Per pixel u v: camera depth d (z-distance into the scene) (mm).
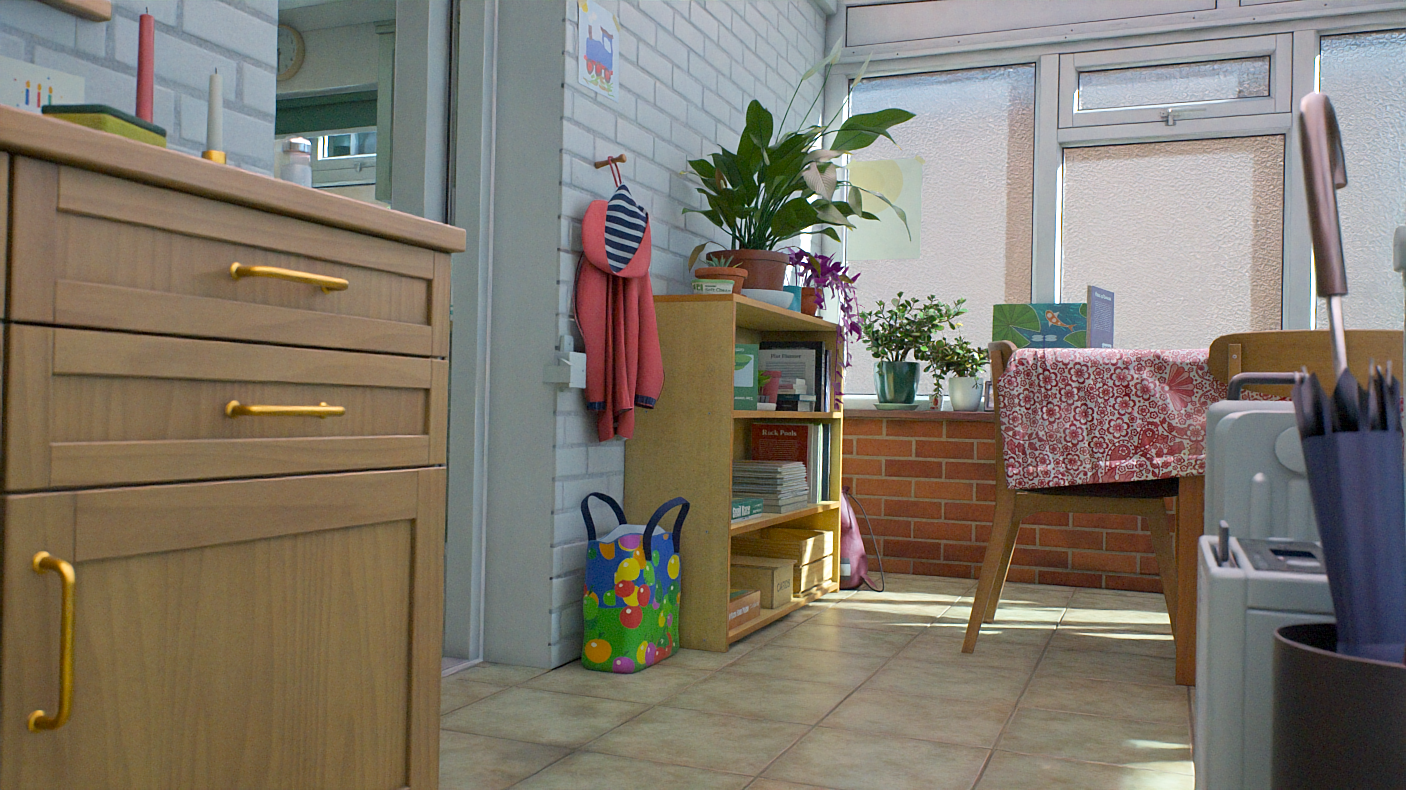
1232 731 898
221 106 1511
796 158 3071
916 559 4221
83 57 1445
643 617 2582
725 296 2808
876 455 4283
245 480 1125
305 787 1221
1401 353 2296
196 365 1065
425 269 1391
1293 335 2362
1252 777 892
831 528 3758
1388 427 811
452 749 1964
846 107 4508
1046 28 4198
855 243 4490
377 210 1277
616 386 2668
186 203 1051
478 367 2621
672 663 2663
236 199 1091
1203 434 2513
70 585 903
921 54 4354
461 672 2531
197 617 1080
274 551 1172
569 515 2643
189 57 1600
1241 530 1224
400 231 1316
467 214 2631
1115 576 3954
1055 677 2606
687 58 3250
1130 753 2029
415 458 1379
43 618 922
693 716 2209
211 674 1097
